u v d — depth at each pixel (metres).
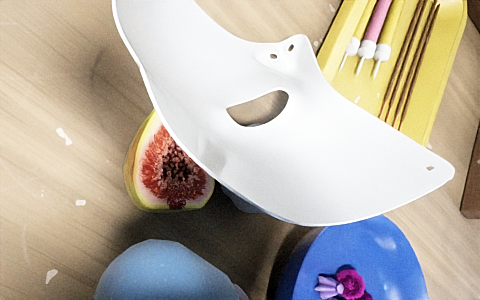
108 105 0.250
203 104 0.253
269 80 0.280
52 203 0.227
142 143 0.234
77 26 0.244
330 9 0.379
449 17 0.474
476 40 0.537
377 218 0.329
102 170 0.244
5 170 0.216
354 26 0.359
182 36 0.276
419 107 0.423
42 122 0.228
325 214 0.232
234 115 0.305
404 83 0.433
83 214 0.236
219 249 0.286
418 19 0.453
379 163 0.257
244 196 0.197
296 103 0.268
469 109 0.512
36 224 0.222
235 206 0.298
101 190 0.243
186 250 0.085
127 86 0.258
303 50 0.302
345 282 0.325
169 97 0.220
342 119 0.275
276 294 0.281
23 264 0.217
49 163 0.228
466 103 0.509
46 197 0.226
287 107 0.267
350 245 0.344
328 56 0.339
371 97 0.399
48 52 0.233
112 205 0.246
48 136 0.229
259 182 0.228
